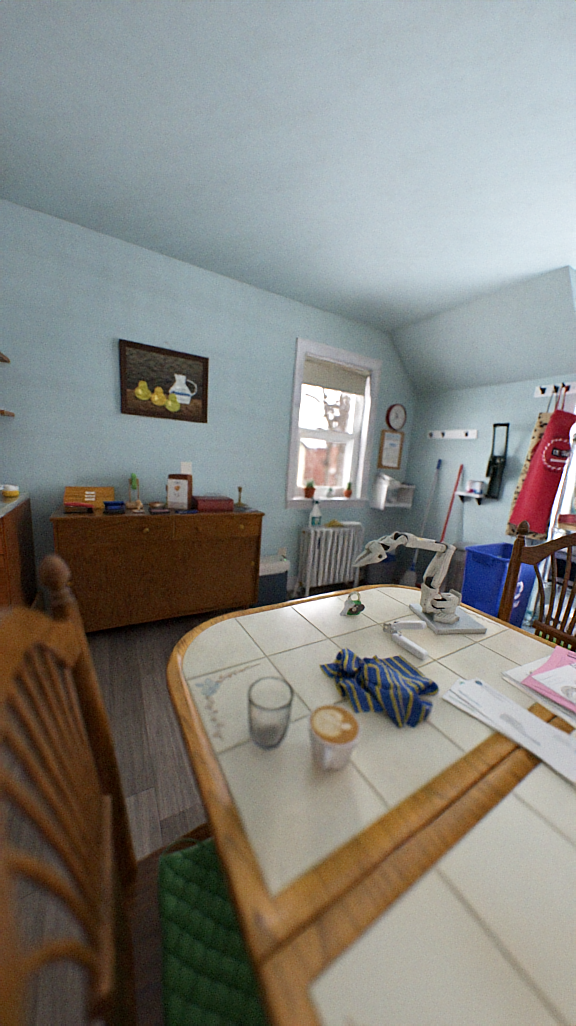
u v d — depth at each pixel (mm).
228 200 1595
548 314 2120
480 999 316
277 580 2715
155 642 2127
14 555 1654
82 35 987
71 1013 734
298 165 1372
